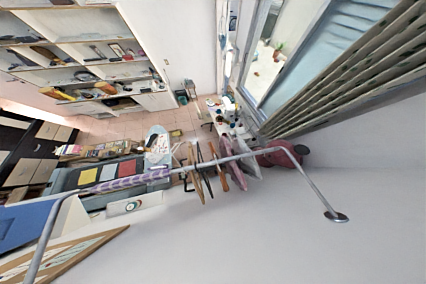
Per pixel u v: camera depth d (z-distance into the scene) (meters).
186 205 0.553
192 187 1.121
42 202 0.519
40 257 0.191
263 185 0.595
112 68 1.824
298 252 0.172
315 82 0.476
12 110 2.605
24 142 1.515
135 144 2.012
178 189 1.212
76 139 2.205
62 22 1.237
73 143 2.055
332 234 0.190
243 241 0.222
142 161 1.462
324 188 0.382
